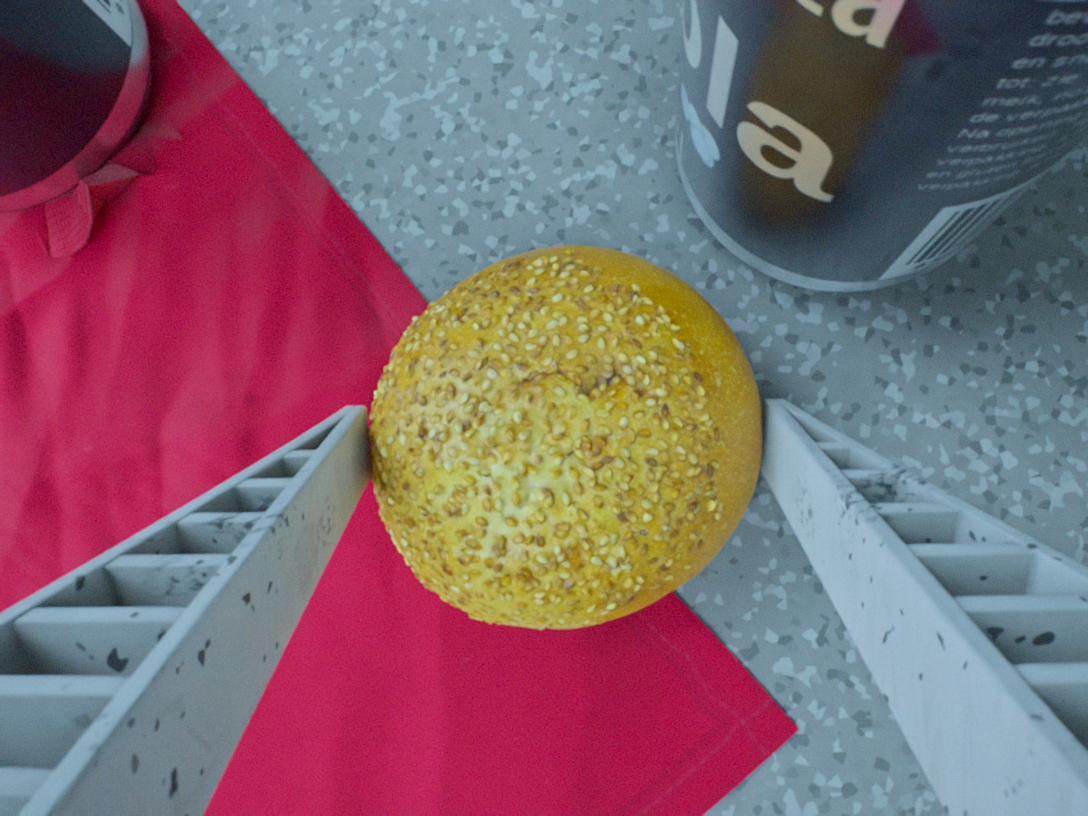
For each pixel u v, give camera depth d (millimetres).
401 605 168
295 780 165
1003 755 71
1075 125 97
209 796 85
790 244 140
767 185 126
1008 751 70
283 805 164
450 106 185
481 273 155
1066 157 168
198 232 186
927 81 86
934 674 84
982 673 74
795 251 142
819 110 100
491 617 146
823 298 169
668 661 161
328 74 190
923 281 168
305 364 178
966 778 77
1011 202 127
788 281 157
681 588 163
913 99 90
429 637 166
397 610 168
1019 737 68
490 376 136
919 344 166
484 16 188
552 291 142
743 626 161
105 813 66
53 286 188
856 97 94
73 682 74
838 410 165
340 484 138
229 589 92
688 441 136
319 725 166
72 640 85
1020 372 163
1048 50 78
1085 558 156
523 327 138
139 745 71
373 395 176
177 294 184
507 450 133
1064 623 84
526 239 178
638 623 162
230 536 108
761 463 158
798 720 157
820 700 157
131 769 70
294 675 168
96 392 183
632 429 133
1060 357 162
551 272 144
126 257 187
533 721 161
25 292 189
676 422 136
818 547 123
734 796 156
